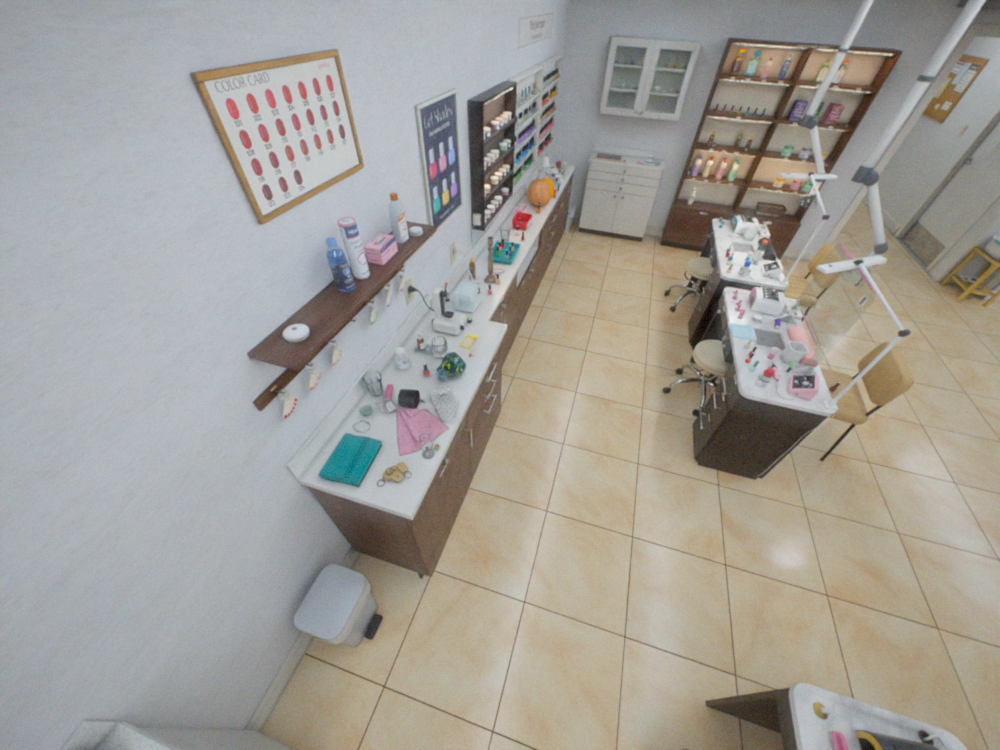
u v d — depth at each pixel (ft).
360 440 5.106
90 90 2.240
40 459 2.416
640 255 15.364
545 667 5.959
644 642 6.233
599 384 10.268
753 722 5.495
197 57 2.721
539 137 12.118
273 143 3.424
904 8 10.432
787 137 12.980
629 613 6.516
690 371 10.746
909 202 17.039
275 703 5.511
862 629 6.471
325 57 3.701
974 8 5.127
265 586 4.772
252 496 4.209
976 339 12.250
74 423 2.539
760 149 13.206
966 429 9.621
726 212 14.392
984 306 13.585
